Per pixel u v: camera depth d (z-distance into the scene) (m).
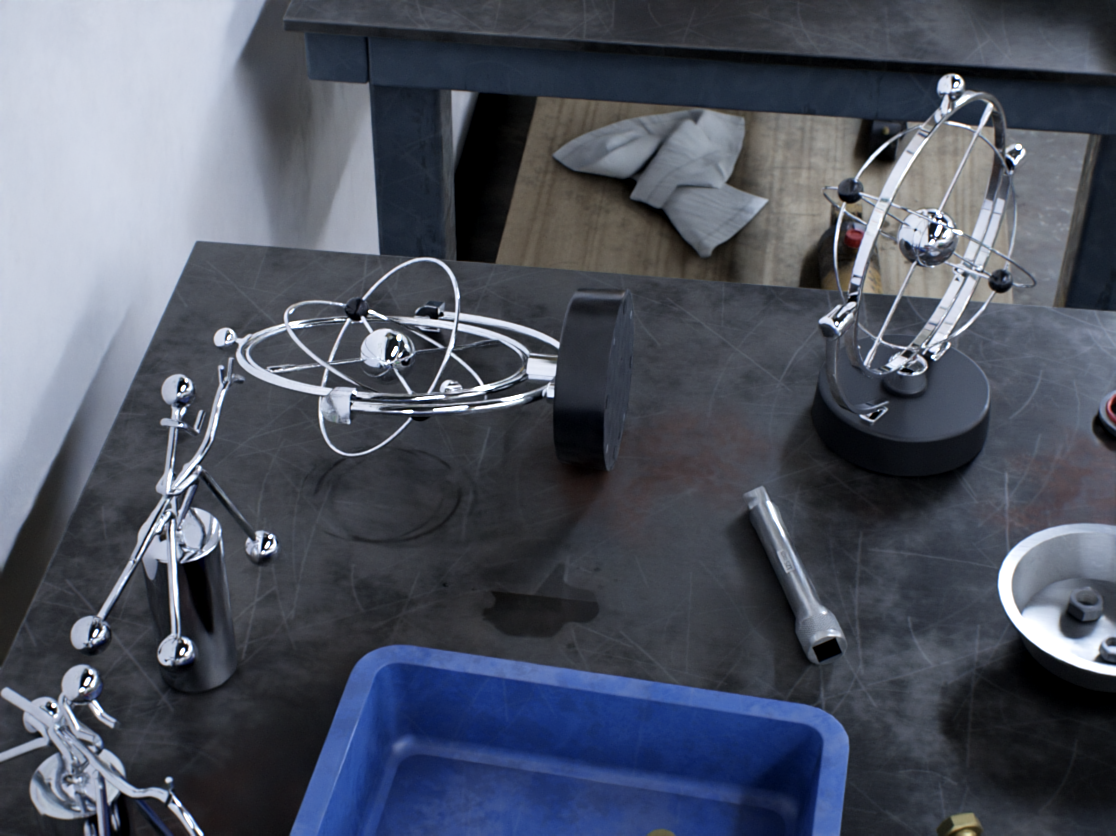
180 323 1.280
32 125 1.205
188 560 0.982
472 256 2.892
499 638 1.072
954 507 1.151
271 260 1.333
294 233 1.905
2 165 1.163
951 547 1.126
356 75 1.617
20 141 1.188
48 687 1.046
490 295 1.304
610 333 1.108
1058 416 1.213
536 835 0.968
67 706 0.829
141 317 1.451
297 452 1.186
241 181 1.696
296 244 1.918
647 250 2.586
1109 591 1.081
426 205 1.747
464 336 1.271
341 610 1.088
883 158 2.733
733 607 1.090
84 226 1.312
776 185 2.701
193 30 1.519
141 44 1.398
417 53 1.596
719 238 2.588
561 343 1.111
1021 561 1.064
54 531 1.306
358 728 0.957
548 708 0.982
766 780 0.980
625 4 1.597
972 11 1.589
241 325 1.279
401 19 1.577
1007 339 1.270
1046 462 1.181
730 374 1.243
